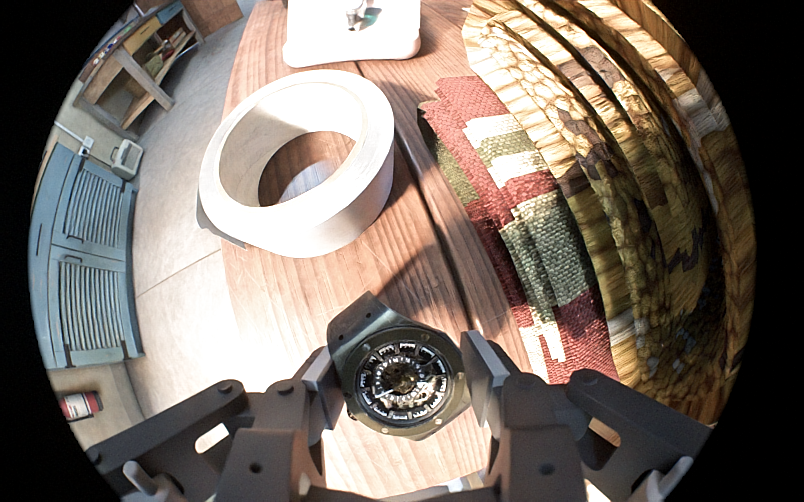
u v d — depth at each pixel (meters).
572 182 0.071
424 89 0.149
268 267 0.125
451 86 0.092
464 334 0.083
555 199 0.084
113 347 0.378
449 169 0.125
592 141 0.053
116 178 0.507
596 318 0.074
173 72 0.949
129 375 0.535
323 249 0.116
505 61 0.065
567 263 0.079
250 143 0.112
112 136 0.548
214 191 0.086
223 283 0.637
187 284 0.633
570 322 0.075
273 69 0.158
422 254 0.127
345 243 0.124
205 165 0.089
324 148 0.138
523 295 0.111
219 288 0.634
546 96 0.060
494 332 0.120
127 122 0.599
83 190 0.279
